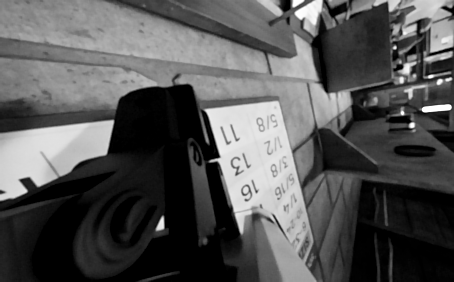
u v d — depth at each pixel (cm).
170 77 13.4
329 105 56.8
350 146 37.8
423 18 103.3
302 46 38.4
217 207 5.7
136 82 11.0
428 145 45.6
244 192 17.3
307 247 29.9
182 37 14.0
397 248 84.5
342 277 55.1
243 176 17.3
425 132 56.9
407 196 119.2
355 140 64.0
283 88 28.9
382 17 38.2
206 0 13.1
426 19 102.0
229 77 18.5
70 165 7.7
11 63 7.3
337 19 75.6
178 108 5.3
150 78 12.2
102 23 9.9
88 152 8.2
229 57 18.5
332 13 73.6
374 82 44.2
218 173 6.4
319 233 39.3
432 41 286.2
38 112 7.8
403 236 81.6
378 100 120.1
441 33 276.3
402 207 111.5
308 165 36.3
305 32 38.0
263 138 20.8
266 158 21.1
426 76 339.4
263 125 21.0
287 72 30.7
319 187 42.0
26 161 6.8
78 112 8.1
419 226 94.6
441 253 73.3
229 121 16.2
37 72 7.8
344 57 46.3
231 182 15.9
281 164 24.2
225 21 14.7
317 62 48.0
